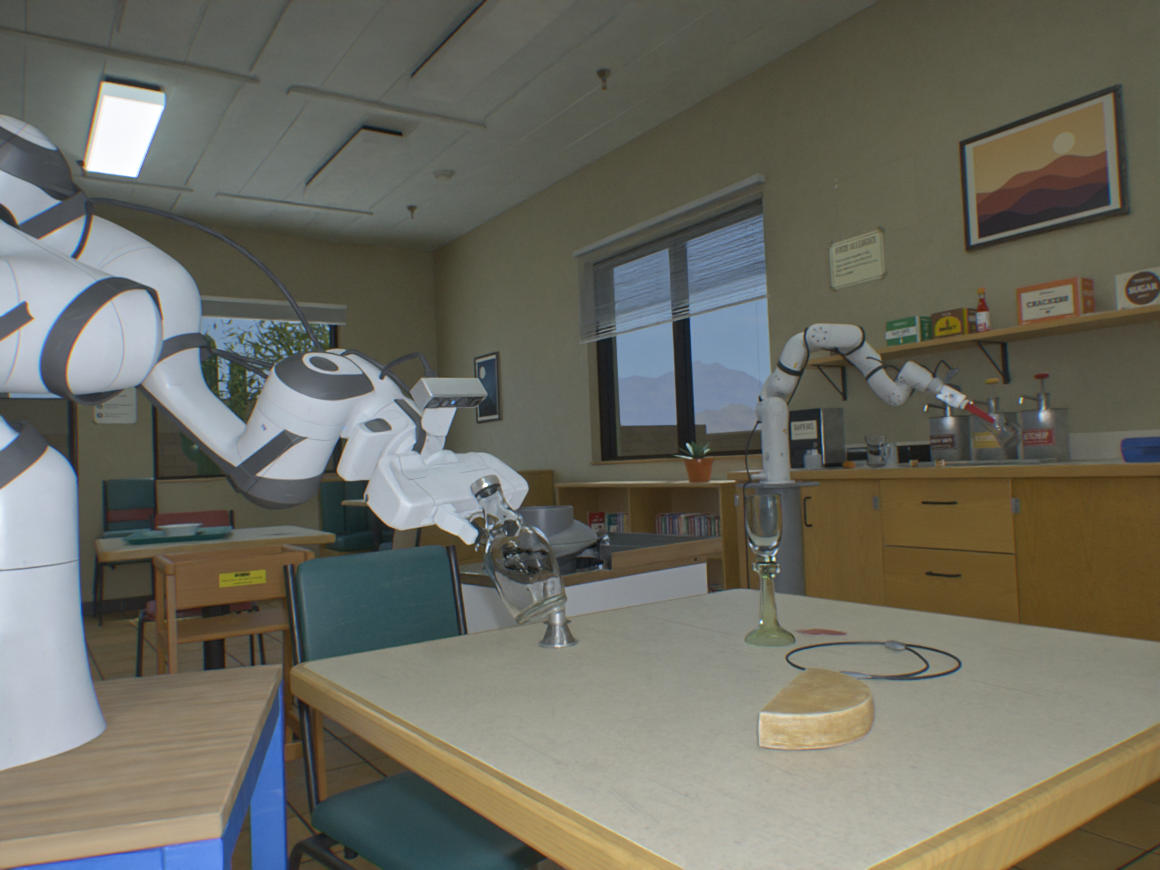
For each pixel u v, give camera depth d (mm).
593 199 5825
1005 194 3406
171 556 2750
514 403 6790
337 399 924
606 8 3861
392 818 1296
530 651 1022
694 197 4968
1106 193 3093
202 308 6862
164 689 832
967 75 3546
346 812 1330
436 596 1654
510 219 6793
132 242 961
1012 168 3380
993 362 3382
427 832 1241
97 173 5643
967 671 846
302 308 7300
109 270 933
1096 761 596
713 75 4586
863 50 3973
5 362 655
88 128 4922
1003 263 3432
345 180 5688
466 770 641
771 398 3103
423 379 911
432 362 7980
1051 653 904
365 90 4586
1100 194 3110
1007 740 644
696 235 5153
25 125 898
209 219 6751
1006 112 3410
